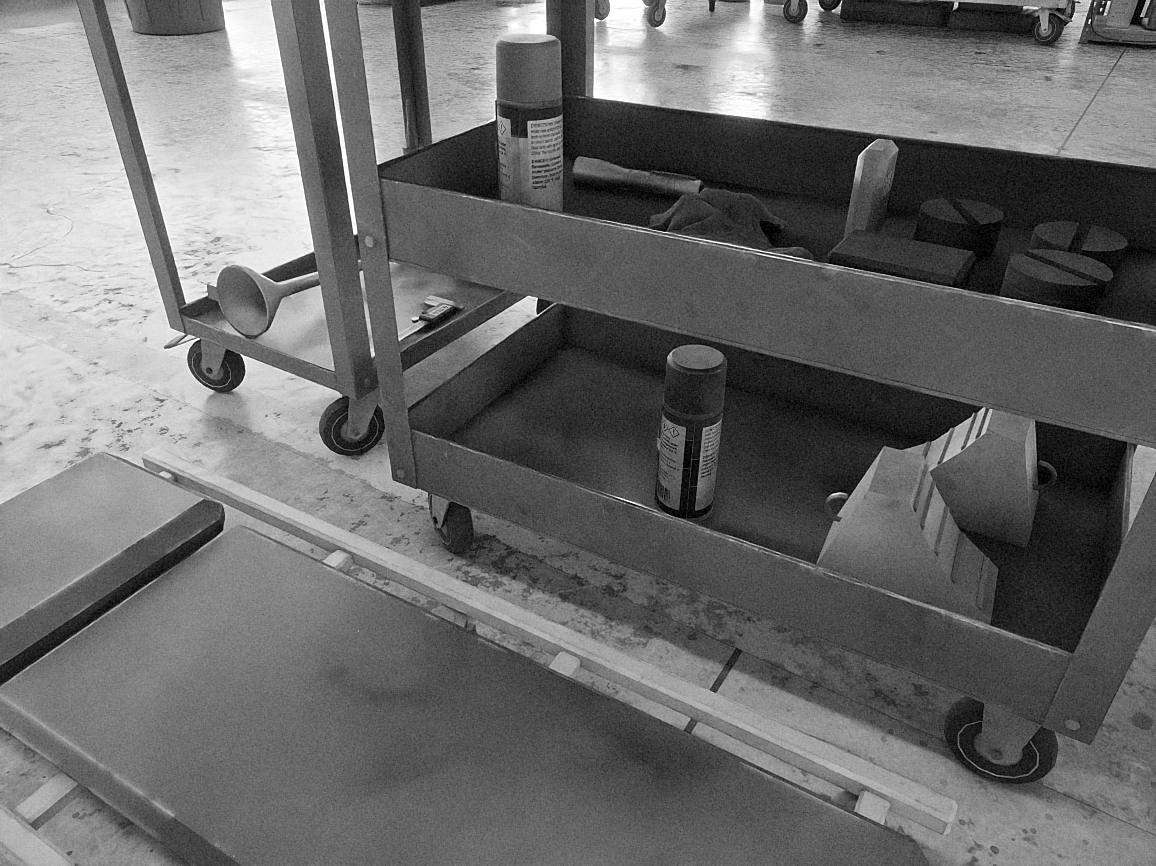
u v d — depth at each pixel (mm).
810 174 1046
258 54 4101
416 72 1686
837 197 1043
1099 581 914
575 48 1121
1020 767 838
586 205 1029
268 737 743
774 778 710
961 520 981
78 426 1411
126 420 1426
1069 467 1059
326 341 1367
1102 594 678
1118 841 818
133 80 3606
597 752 730
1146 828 828
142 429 1403
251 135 2902
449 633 842
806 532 979
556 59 831
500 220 798
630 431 1152
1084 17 5043
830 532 938
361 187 861
